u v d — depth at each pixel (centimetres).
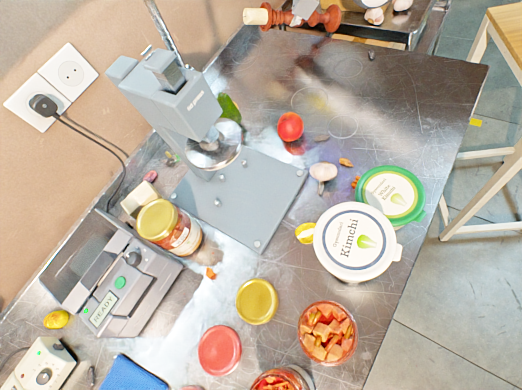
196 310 56.2
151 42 70.4
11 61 49.3
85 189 70.1
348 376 45.1
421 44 123.9
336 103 72.2
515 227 113.0
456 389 104.0
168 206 54.3
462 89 65.0
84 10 55.8
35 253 65.2
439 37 142.5
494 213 129.5
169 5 70.6
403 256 51.5
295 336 49.7
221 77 88.2
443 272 123.6
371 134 65.4
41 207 62.7
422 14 84.1
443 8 131.2
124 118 72.0
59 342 58.8
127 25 64.0
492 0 192.5
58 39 54.0
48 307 64.8
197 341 53.3
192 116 39.0
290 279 54.6
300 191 63.0
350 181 61.2
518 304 111.3
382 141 63.8
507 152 128.6
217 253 60.9
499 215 128.5
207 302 56.4
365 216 42.7
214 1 81.7
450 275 122.3
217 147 47.1
